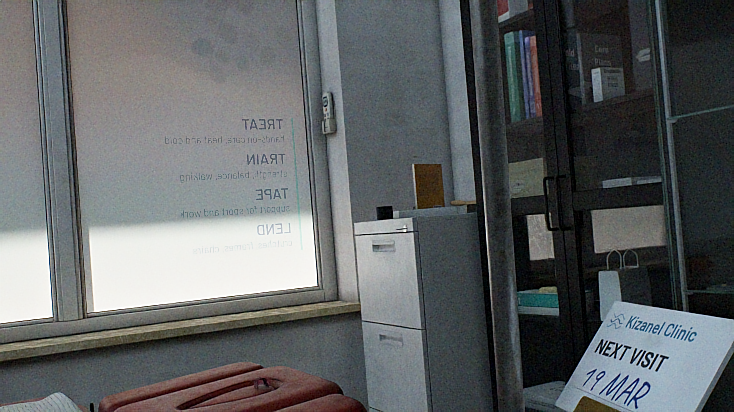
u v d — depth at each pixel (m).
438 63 3.112
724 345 0.253
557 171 2.134
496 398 2.440
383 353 2.614
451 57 3.074
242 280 2.843
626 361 0.298
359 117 2.912
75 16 2.609
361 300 2.737
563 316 2.145
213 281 2.788
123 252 2.637
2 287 2.444
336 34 2.894
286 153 2.965
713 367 0.251
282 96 2.972
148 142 2.704
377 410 2.677
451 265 2.459
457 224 2.482
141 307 2.645
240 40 2.901
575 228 2.087
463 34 2.488
